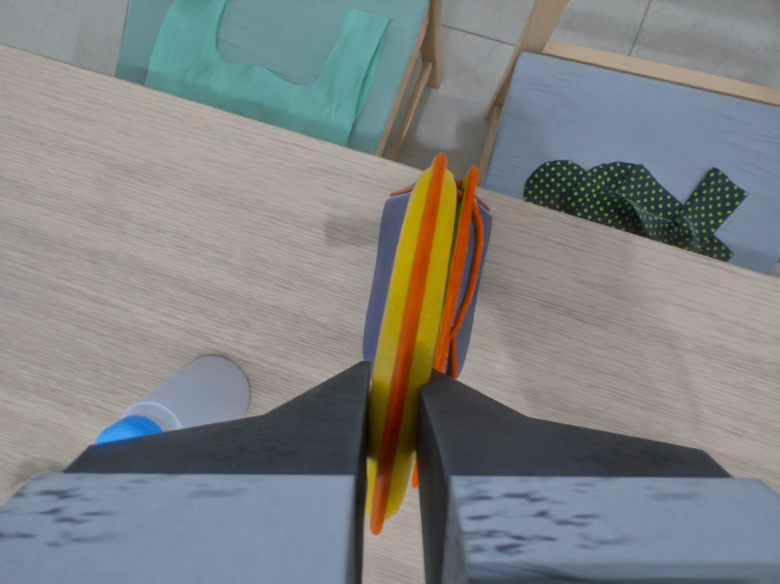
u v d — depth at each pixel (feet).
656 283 0.970
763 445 1.001
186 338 1.125
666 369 0.998
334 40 1.828
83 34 3.443
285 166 1.022
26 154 1.091
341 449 0.185
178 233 1.080
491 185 1.859
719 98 1.709
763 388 0.980
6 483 1.268
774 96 1.758
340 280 1.052
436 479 0.196
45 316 1.162
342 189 1.015
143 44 1.928
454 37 3.139
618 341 1.000
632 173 1.731
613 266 0.974
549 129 1.796
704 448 1.018
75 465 0.174
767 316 0.954
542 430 0.209
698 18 2.945
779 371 0.971
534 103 1.788
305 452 0.183
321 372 1.097
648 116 1.743
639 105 1.741
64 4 3.422
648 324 0.986
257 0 1.838
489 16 3.090
